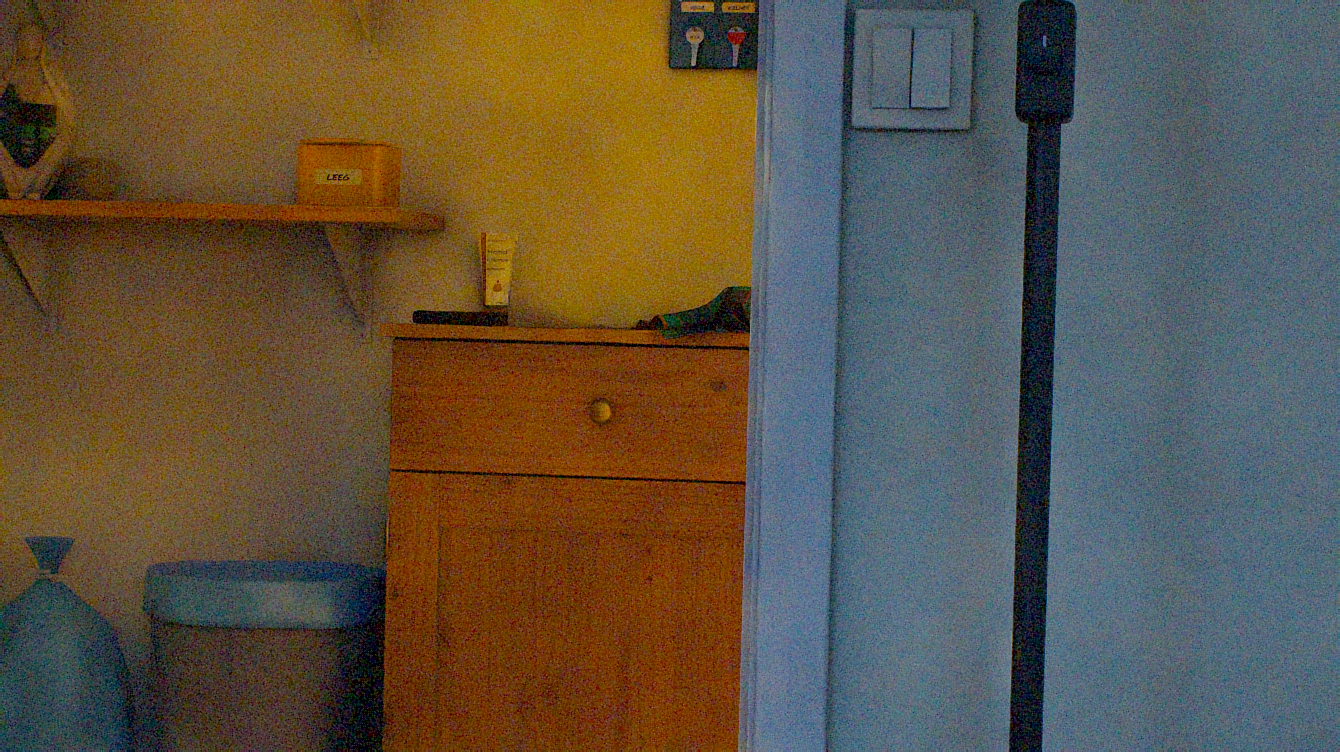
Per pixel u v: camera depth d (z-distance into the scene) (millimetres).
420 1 4145
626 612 3674
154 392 4222
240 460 4201
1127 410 1960
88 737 3942
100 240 4232
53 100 4241
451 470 3702
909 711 1988
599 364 3667
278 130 4183
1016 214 1971
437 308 4148
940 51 1964
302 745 3862
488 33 4128
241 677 3837
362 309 4153
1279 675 1946
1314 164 1937
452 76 4138
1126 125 1957
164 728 3913
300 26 4175
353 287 4102
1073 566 1968
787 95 1984
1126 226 1958
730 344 3623
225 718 3844
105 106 4227
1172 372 1955
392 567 3717
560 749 3692
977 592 1979
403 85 4151
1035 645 1775
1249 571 1948
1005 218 1972
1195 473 1953
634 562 3672
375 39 4153
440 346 3702
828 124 1977
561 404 3676
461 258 4141
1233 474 1949
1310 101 1936
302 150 3994
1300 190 1938
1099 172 1961
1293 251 1940
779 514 1989
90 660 3961
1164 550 1957
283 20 4179
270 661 3838
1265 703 1948
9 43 4251
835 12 1975
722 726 3656
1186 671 1956
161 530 4223
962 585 1981
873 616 1992
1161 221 1954
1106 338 1962
